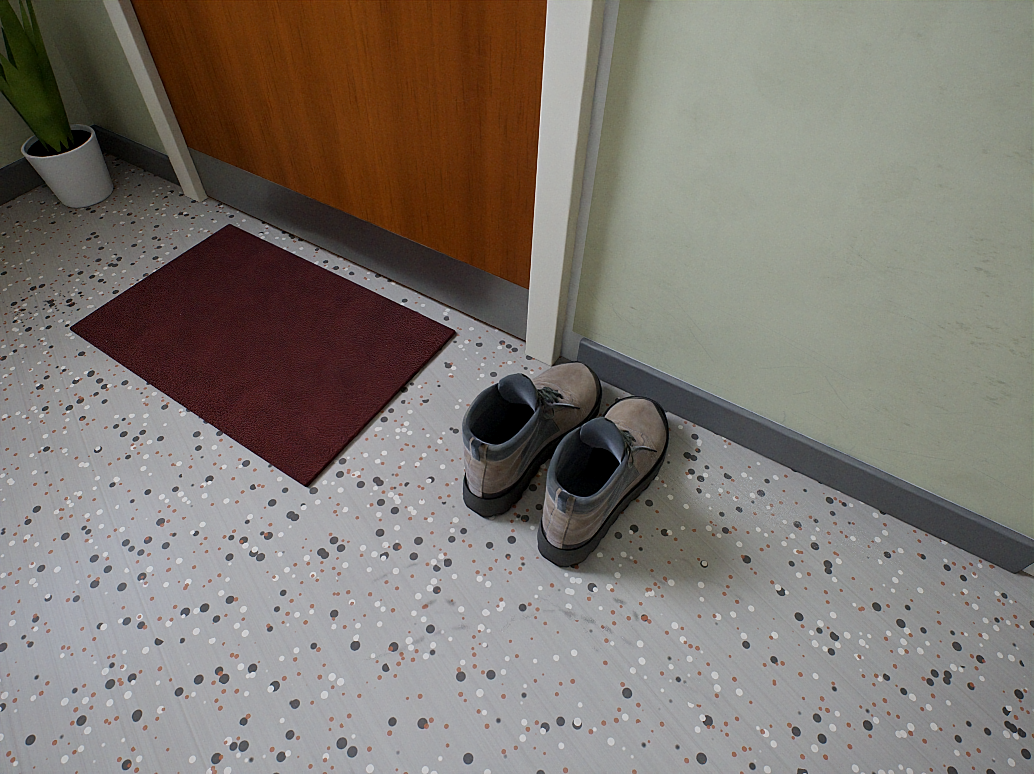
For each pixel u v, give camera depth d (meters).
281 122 1.004
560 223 0.800
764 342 0.787
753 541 0.820
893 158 0.561
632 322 0.893
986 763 0.643
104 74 1.231
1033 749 0.652
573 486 0.823
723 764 0.644
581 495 0.817
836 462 0.838
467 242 0.955
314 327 1.053
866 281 0.656
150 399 0.951
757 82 0.583
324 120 0.944
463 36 0.712
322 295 1.108
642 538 0.819
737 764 0.644
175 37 1.004
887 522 0.842
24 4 1.176
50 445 0.888
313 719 0.663
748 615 0.753
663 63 0.620
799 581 0.783
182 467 0.871
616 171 0.738
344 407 0.940
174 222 1.262
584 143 0.722
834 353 0.740
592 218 0.806
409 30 0.747
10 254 1.183
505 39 0.685
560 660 0.713
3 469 0.857
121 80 1.210
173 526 0.810
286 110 0.977
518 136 0.767
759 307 0.756
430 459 0.893
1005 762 0.644
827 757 0.649
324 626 0.730
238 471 0.870
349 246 1.140
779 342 0.774
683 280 0.792
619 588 0.773
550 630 0.736
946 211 0.565
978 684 0.700
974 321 0.619
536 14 0.646
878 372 0.723
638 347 0.921
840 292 0.682
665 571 0.789
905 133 0.541
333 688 0.685
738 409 0.881
